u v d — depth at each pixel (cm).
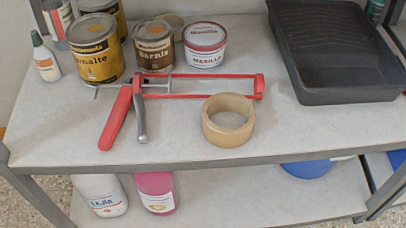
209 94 61.4
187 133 59.2
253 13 86.6
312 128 59.9
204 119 55.2
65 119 61.3
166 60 66.7
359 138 58.2
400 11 80.0
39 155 55.8
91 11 65.0
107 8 65.9
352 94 60.3
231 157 56.1
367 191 96.1
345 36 73.1
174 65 70.3
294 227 101.5
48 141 57.8
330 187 97.8
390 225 99.0
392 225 98.9
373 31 72.0
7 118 113.3
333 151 57.5
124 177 100.7
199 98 64.7
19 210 103.3
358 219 97.7
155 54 64.2
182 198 96.3
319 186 98.2
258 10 85.8
